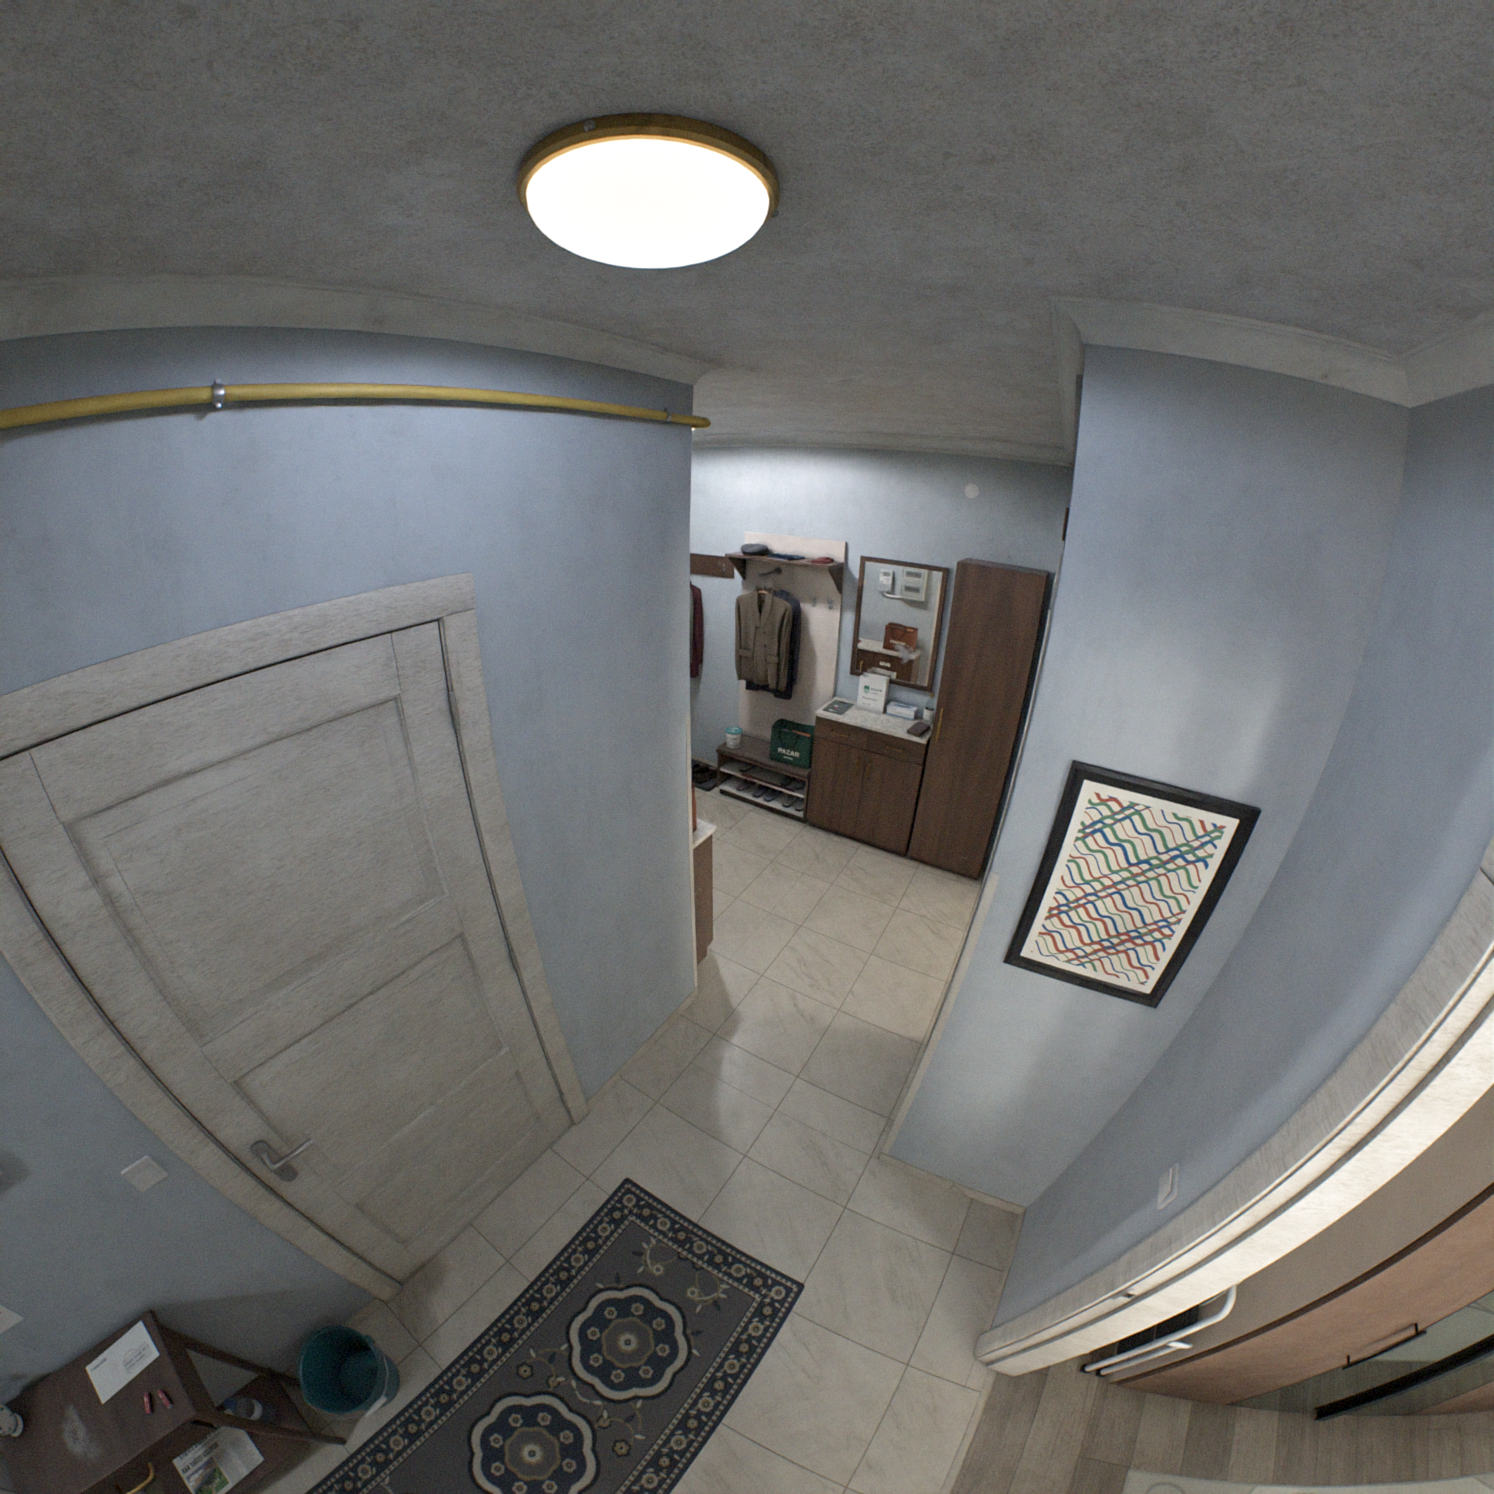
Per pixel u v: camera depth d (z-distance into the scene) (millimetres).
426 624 1063
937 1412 878
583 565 1420
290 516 755
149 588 566
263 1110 796
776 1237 1505
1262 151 244
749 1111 2018
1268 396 649
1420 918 399
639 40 262
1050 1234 1154
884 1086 2135
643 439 1486
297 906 886
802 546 3759
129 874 579
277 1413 481
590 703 1566
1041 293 742
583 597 1449
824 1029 2441
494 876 1353
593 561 1448
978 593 2936
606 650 1576
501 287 810
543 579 1316
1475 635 380
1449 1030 292
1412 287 299
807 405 2318
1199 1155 690
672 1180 1702
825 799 3908
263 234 420
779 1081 2165
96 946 514
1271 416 658
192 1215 579
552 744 1468
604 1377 980
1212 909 929
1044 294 743
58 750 463
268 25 137
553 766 1488
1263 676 793
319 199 392
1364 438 571
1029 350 1081
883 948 2959
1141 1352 752
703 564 4240
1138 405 780
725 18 242
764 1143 1878
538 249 671
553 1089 1731
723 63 297
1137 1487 478
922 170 450
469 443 1034
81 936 490
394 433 883
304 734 874
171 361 492
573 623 1440
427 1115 1225
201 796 698
